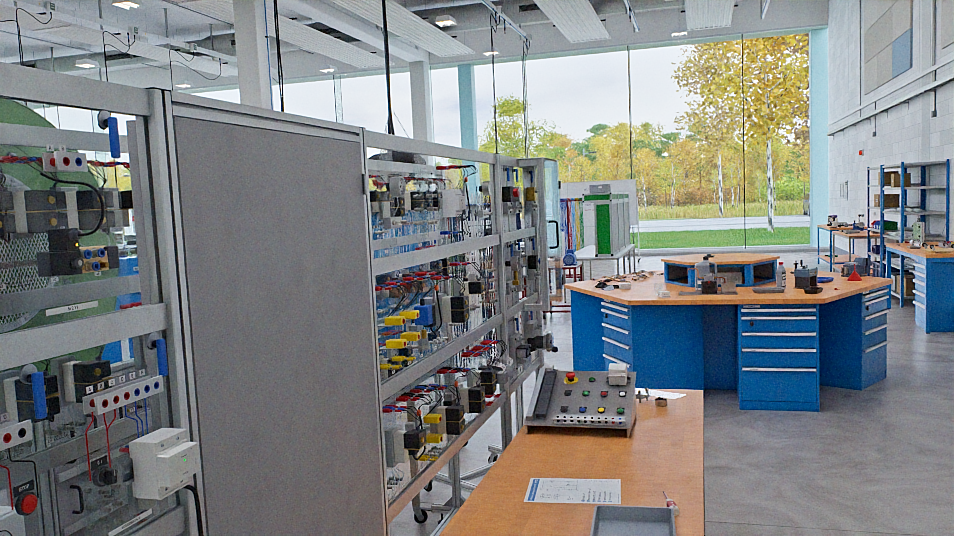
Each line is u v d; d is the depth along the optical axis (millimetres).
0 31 20187
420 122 22889
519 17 18785
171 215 1226
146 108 1182
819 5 20167
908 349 8050
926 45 11421
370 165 3153
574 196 20715
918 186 11118
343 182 1798
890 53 13452
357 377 1850
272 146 1504
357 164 1873
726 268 7616
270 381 1481
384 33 4174
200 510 1216
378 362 1975
